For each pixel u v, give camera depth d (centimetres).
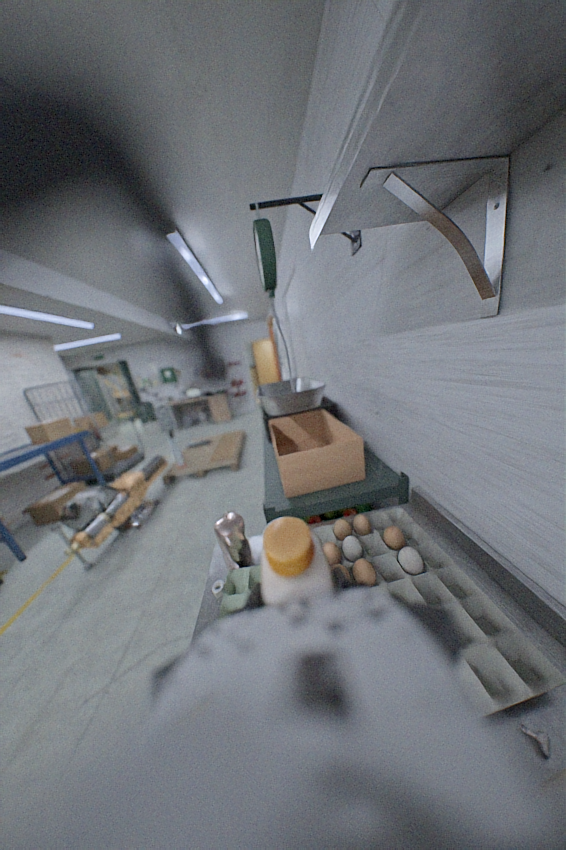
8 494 205.5
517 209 23.6
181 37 50.0
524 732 19.7
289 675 5.0
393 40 11.8
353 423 89.4
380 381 61.8
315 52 57.2
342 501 56.1
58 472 245.3
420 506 50.6
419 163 22.4
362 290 61.6
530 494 28.1
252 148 83.3
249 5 46.7
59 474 246.0
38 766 64.6
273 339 413.1
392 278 47.8
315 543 16.5
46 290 131.3
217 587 41.2
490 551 34.3
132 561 145.9
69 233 109.4
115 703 78.3
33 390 248.8
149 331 286.0
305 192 90.3
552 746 18.5
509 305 26.5
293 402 56.3
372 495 56.5
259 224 49.7
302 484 58.8
